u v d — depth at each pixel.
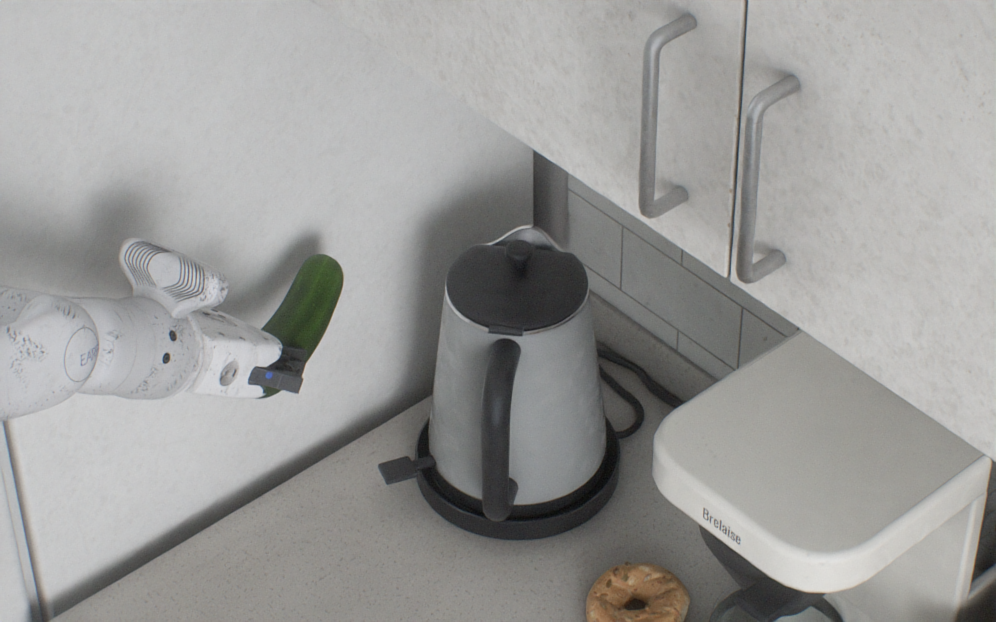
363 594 2.074
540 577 2.089
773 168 1.439
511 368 1.986
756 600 1.672
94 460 2.034
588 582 2.084
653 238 2.182
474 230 2.234
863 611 1.883
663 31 1.421
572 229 2.276
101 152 1.865
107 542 2.097
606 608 2.024
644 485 2.173
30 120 1.798
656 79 1.434
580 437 2.095
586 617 2.039
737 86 1.432
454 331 2.040
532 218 2.286
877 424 1.726
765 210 1.463
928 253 1.365
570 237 2.284
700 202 1.510
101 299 1.729
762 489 1.678
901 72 1.315
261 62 1.937
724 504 1.669
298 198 2.048
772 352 1.785
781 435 1.718
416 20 1.666
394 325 2.223
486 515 2.046
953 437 1.715
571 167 1.602
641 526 2.134
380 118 2.069
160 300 1.789
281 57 1.950
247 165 1.985
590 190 2.224
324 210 2.078
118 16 1.807
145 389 1.768
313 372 2.176
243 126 1.960
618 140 1.548
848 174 1.389
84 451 2.020
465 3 1.611
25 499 2.003
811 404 1.742
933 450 1.705
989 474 1.711
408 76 2.066
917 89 1.312
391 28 1.695
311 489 2.170
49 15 1.760
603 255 2.255
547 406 2.054
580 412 2.082
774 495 1.673
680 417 1.733
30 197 1.837
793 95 1.395
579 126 1.574
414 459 2.199
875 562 1.651
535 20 1.558
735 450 1.707
